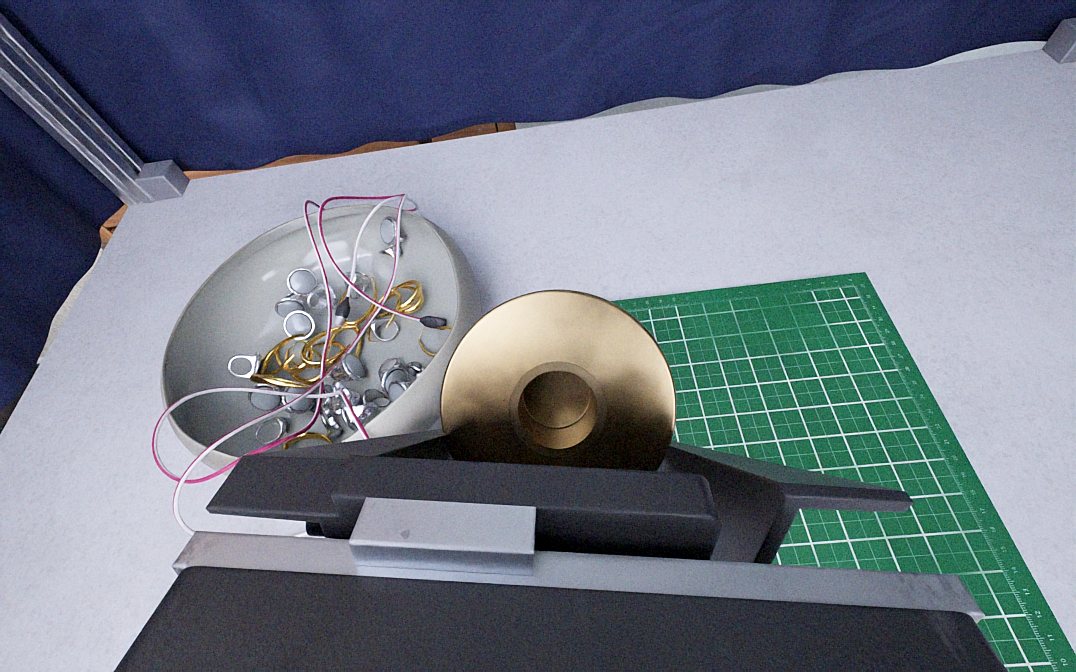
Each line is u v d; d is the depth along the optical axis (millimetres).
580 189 579
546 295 140
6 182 530
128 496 435
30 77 524
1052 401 383
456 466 69
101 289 586
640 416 141
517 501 65
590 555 64
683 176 569
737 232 514
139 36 536
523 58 588
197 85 585
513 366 141
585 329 140
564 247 532
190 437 367
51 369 527
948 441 374
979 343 416
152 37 538
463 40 579
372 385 459
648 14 568
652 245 519
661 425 142
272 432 443
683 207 543
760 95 633
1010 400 387
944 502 351
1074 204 481
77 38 541
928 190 513
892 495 73
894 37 598
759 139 588
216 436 424
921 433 379
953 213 493
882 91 608
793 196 532
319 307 503
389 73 594
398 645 54
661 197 555
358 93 622
